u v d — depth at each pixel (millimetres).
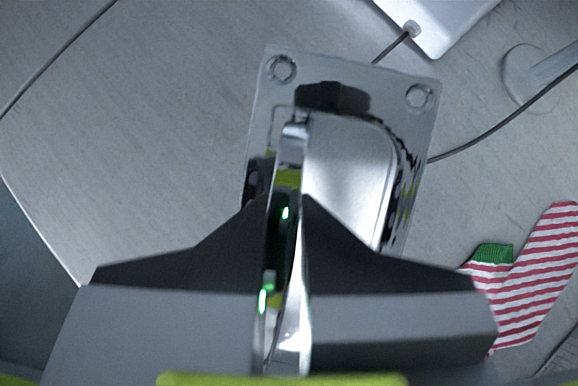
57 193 368
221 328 74
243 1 373
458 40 347
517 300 353
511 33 369
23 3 377
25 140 371
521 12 370
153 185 367
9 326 1279
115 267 90
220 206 366
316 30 371
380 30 370
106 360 67
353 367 76
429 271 89
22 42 375
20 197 368
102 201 367
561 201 360
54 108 371
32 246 1290
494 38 369
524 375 355
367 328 74
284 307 127
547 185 363
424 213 363
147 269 90
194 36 372
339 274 89
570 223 358
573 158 363
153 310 77
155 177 367
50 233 367
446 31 312
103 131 370
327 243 104
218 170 367
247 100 369
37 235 1291
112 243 366
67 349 68
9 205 1296
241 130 368
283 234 120
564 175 363
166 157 368
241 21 372
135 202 367
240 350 70
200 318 76
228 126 368
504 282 351
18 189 369
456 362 76
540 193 362
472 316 74
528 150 364
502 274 353
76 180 368
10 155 370
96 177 368
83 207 367
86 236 366
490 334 71
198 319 76
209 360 68
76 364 65
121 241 366
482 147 365
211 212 366
